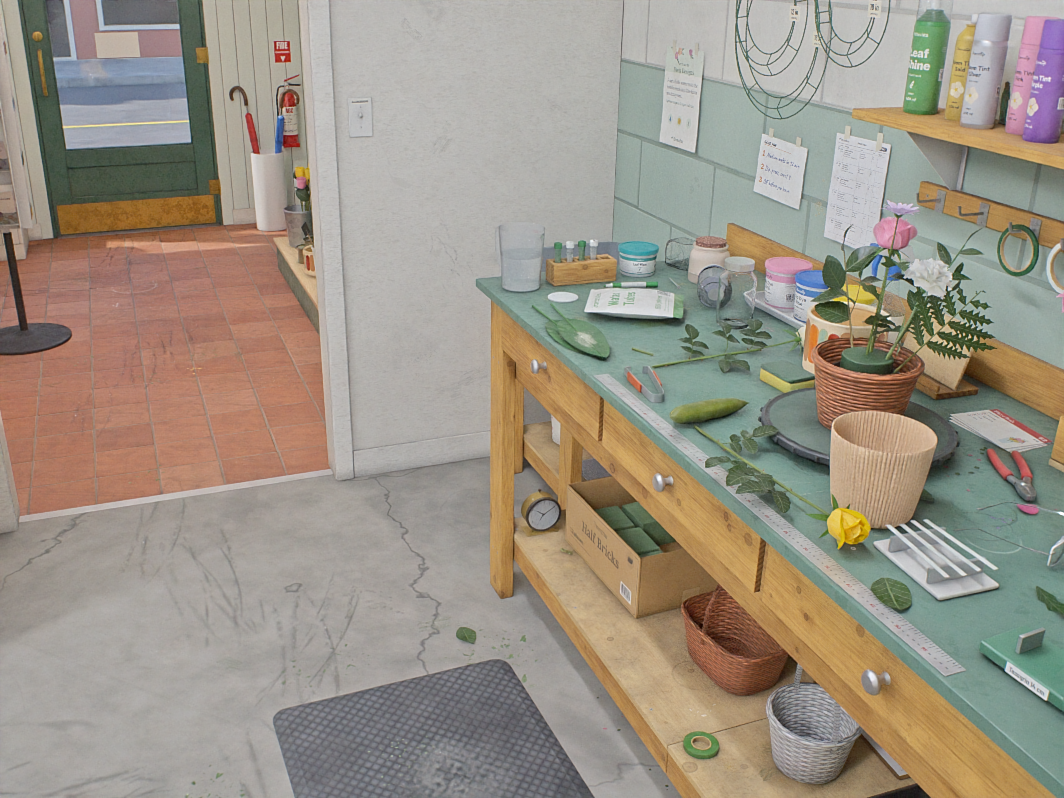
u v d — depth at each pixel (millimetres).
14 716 2464
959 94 1932
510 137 3364
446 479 3608
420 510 3408
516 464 3639
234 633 2784
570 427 2399
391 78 3156
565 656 2720
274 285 5601
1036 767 1108
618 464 2180
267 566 3086
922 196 2178
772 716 2032
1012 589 1411
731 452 1758
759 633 2392
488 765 2339
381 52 3117
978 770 1230
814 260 2563
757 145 2749
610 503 2879
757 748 2128
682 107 3064
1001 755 1191
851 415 1614
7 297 5352
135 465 3662
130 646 2722
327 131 3131
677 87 3075
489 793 2261
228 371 4475
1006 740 1145
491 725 2460
